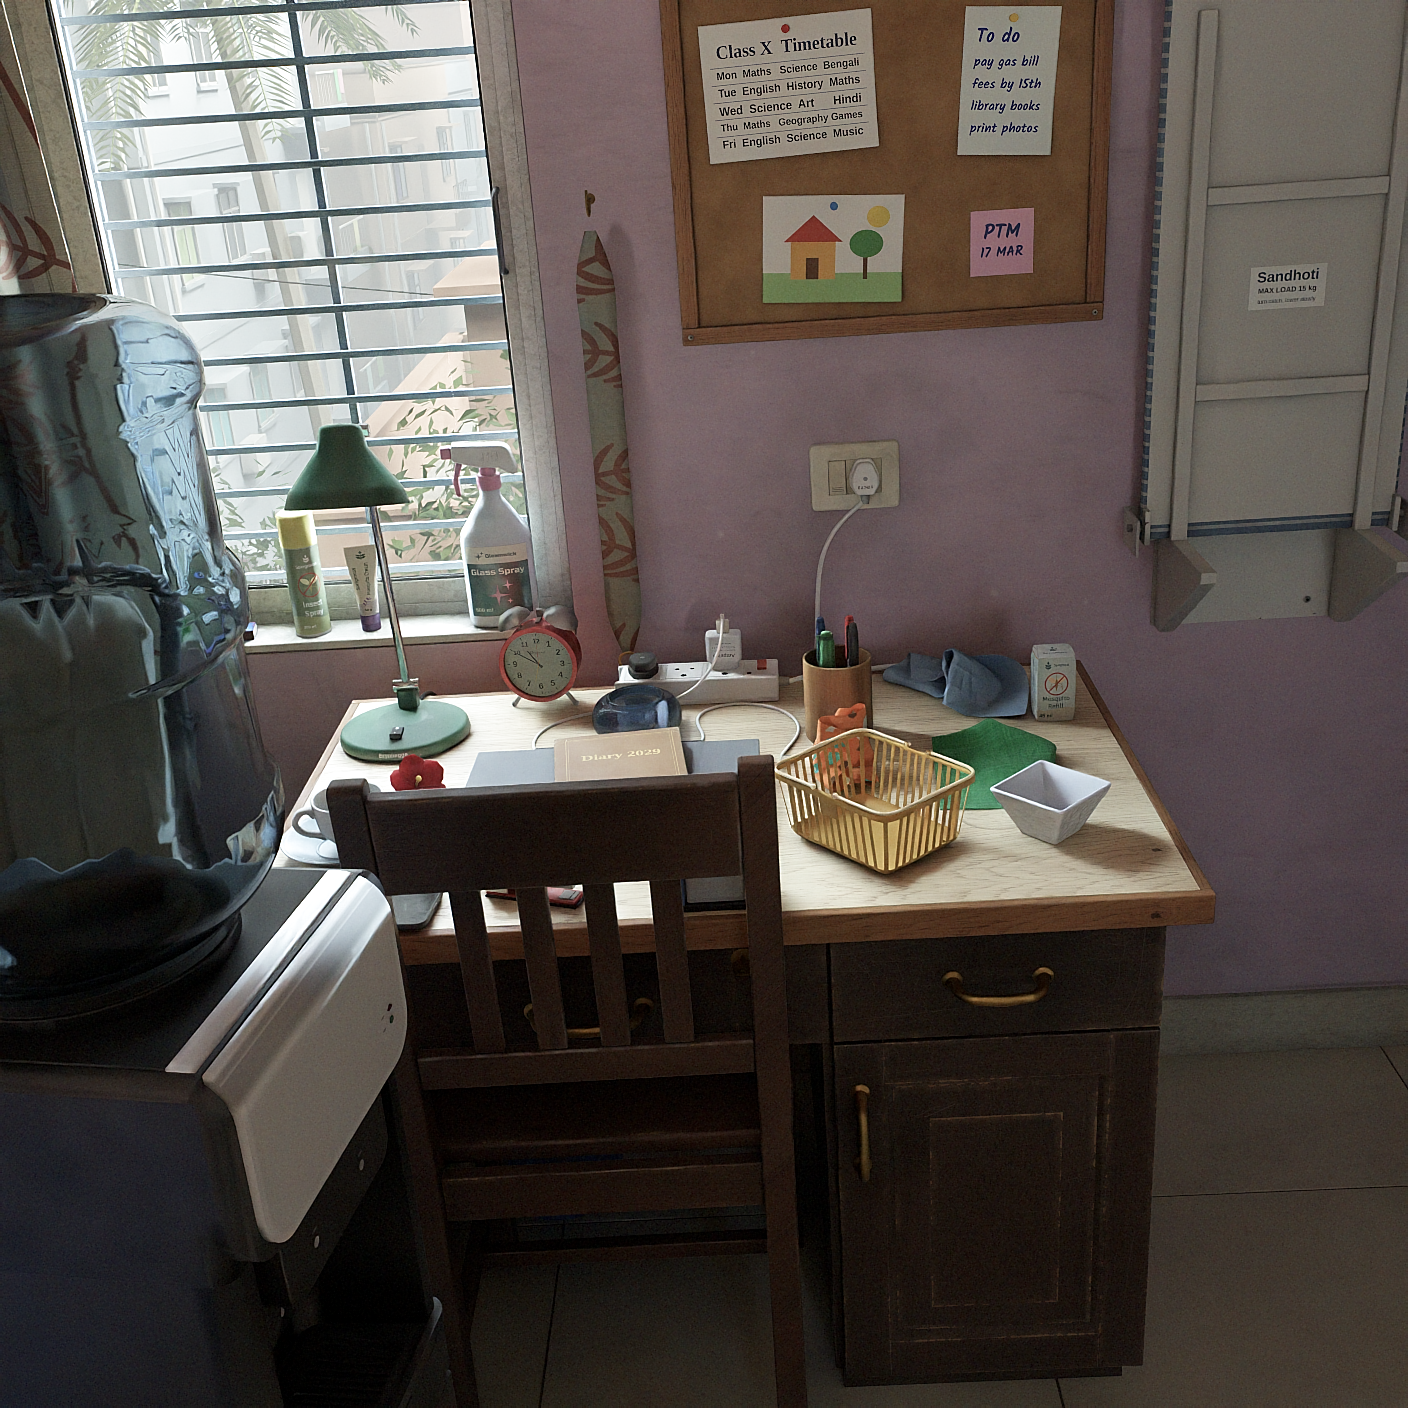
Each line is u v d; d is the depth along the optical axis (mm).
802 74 1853
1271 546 2085
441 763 1880
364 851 1384
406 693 1971
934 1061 1611
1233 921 2310
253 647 2147
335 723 2190
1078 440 2033
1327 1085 2304
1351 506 2013
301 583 2128
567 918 1528
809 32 1835
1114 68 1861
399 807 1363
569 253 1943
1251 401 1961
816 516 2073
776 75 1853
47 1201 935
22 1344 988
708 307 1957
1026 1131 1646
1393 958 2334
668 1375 1879
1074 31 1835
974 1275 1721
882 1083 1622
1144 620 2128
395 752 1886
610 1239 1847
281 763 2214
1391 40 1802
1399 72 1812
